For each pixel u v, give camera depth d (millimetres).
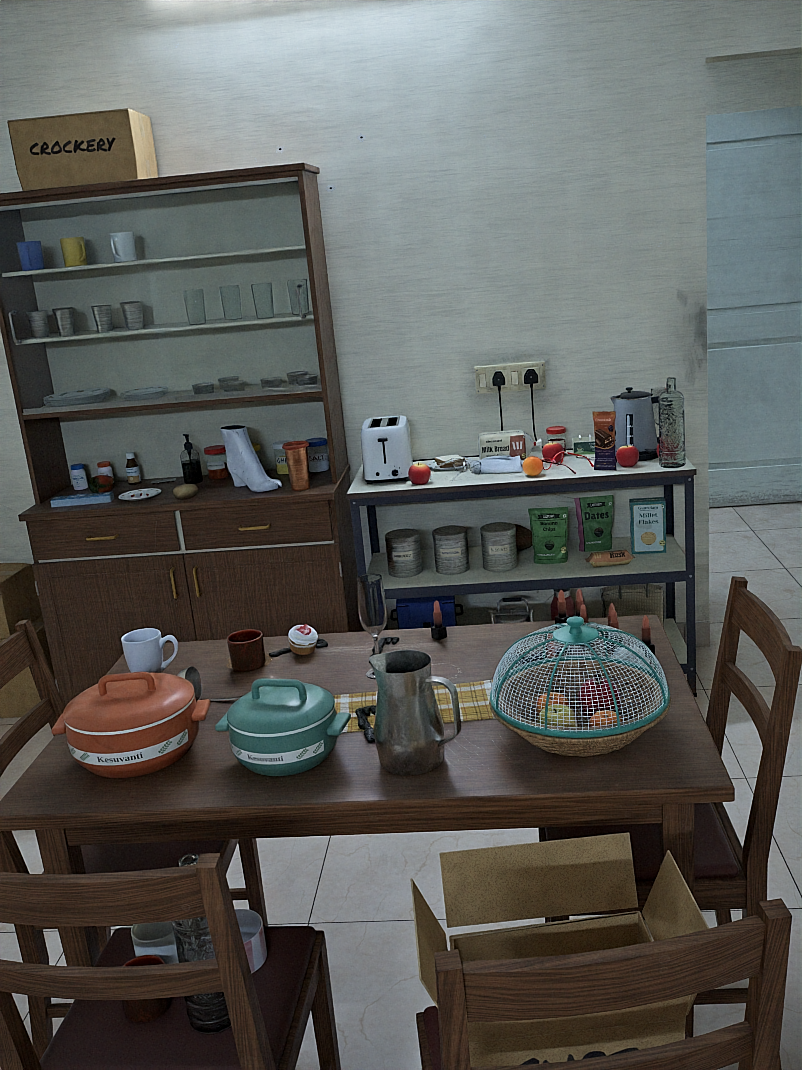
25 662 2240
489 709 1971
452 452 3858
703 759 1728
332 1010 1901
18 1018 1502
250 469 3608
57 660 3749
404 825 1772
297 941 1807
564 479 3395
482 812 1754
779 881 2590
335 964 2445
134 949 1725
